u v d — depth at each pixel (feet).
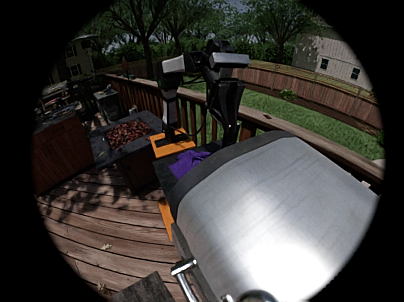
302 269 0.544
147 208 4.822
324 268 0.503
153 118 5.436
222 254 0.748
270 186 0.931
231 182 0.996
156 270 3.257
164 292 2.817
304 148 1.293
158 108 6.102
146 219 4.489
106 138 4.432
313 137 2.384
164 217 4.549
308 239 0.634
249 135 3.327
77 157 5.494
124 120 5.403
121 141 4.254
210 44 1.074
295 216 0.754
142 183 5.333
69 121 4.676
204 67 1.239
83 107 10.776
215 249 0.784
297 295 0.476
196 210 0.976
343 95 16.145
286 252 0.630
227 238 0.786
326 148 2.123
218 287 0.734
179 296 2.783
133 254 3.549
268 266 0.618
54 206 4.380
